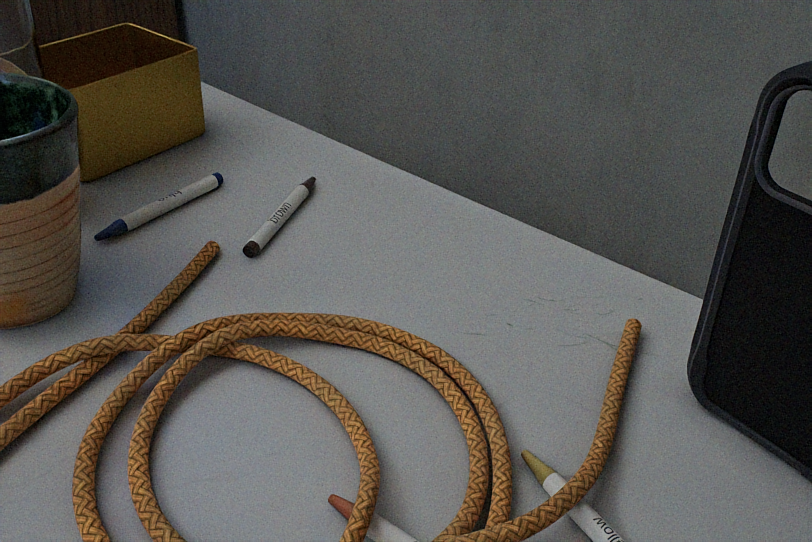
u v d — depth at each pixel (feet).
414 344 1.426
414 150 3.090
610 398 1.332
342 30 3.108
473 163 2.927
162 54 2.037
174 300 1.533
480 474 1.194
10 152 1.263
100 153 1.844
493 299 1.576
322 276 1.612
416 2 2.836
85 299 1.525
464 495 1.201
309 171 1.942
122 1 3.444
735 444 1.308
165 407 1.317
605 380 1.409
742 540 1.166
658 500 1.212
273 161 1.972
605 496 1.213
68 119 1.336
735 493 1.231
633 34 2.378
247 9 3.413
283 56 3.374
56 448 1.244
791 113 2.183
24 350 1.411
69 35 3.342
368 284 1.597
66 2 3.288
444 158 3.007
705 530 1.176
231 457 1.240
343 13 3.074
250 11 3.405
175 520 1.149
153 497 1.148
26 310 1.431
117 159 1.883
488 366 1.423
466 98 2.843
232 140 2.048
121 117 1.854
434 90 2.923
